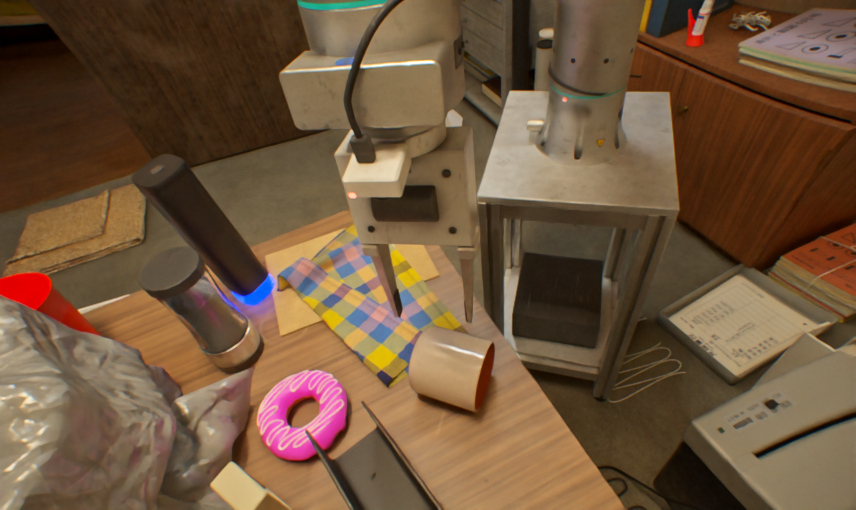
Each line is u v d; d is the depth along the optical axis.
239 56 1.990
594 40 0.675
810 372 0.876
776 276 1.393
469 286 0.425
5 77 3.242
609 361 1.086
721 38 1.350
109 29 1.812
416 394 0.554
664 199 0.738
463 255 0.392
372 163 0.289
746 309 1.358
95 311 0.721
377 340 0.609
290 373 0.598
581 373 1.164
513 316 1.172
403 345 0.599
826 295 1.300
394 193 0.285
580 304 1.155
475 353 0.489
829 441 0.803
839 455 0.791
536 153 0.862
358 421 0.542
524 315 1.157
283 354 0.619
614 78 0.720
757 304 1.364
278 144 2.322
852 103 1.074
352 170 0.287
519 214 0.818
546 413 0.518
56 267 1.888
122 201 2.094
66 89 3.079
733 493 0.821
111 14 1.783
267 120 2.218
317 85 0.265
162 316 0.695
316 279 0.683
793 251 1.359
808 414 0.831
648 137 0.846
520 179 0.820
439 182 0.344
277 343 0.632
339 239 0.745
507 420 0.519
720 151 1.318
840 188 1.240
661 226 0.757
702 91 1.295
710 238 1.478
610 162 0.815
